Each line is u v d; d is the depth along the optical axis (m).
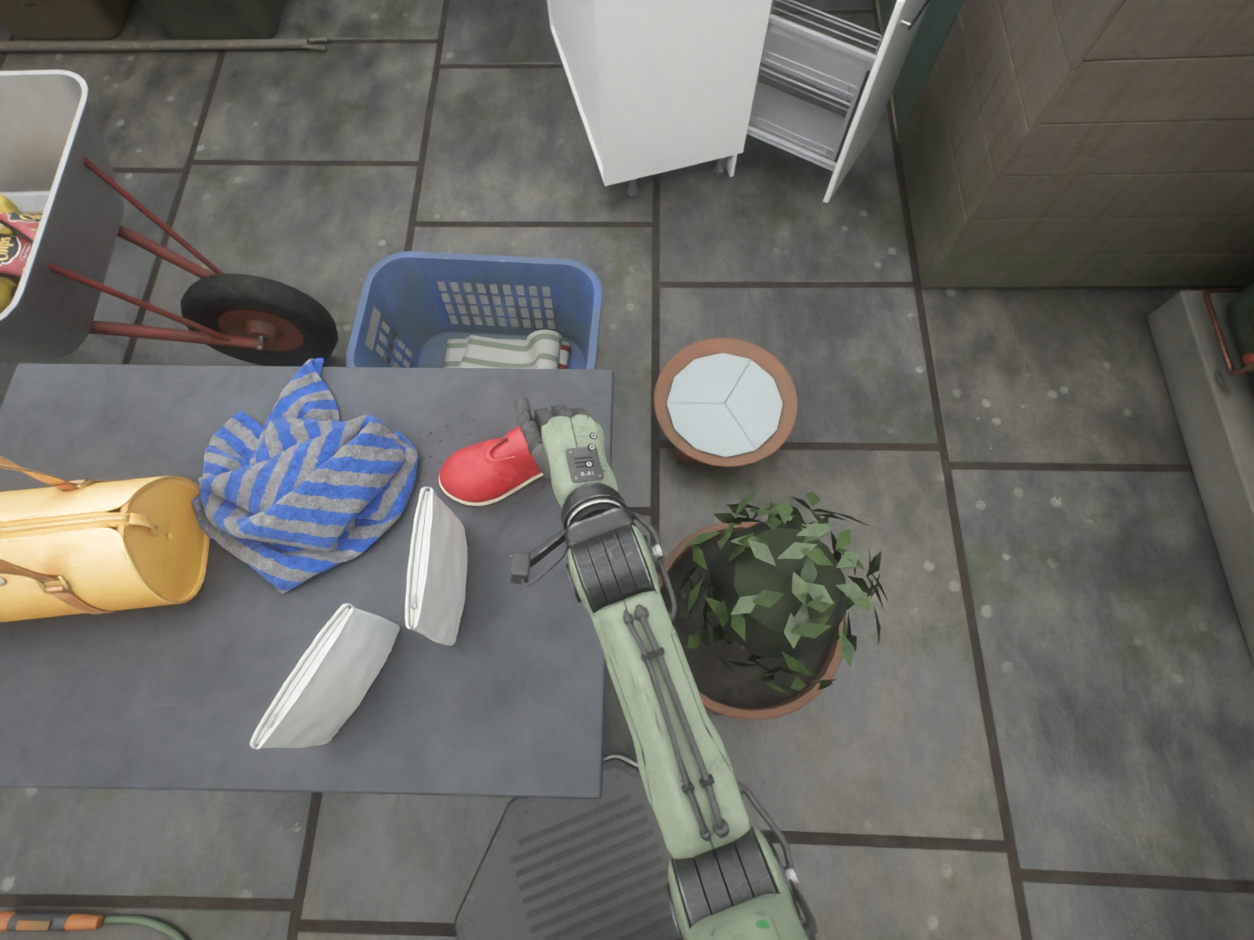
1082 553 1.570
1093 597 1.534
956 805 1.392
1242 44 1.174
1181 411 1.664
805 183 1.981
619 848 1.159
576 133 2.076
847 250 1.892
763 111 1.896
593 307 1.531
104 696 0.784
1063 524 1.596
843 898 1.340
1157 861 1.350
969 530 1.597
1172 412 1.688
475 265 1.602
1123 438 1.668
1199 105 1.286
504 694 0.771
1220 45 1.175
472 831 1.401
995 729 1.442
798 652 0.935
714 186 1.987
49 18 2.202
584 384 0.911
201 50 2.247
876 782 1.411
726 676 1.236
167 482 0.783
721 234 1.925
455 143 2.076
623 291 1.866
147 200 2.027
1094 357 1.749
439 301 1.726
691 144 1.840
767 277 1.868
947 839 1.373
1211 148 1.379
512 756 0.748
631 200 1.978
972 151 1.564
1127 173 1.447
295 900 1.369
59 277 1.266
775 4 2.249
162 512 0.769
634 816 1.177
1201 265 1.723
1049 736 1.434
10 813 1.442
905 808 1.393
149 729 0.770
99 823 1.429
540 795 0.733
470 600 0.811
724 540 0.931
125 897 1.381
